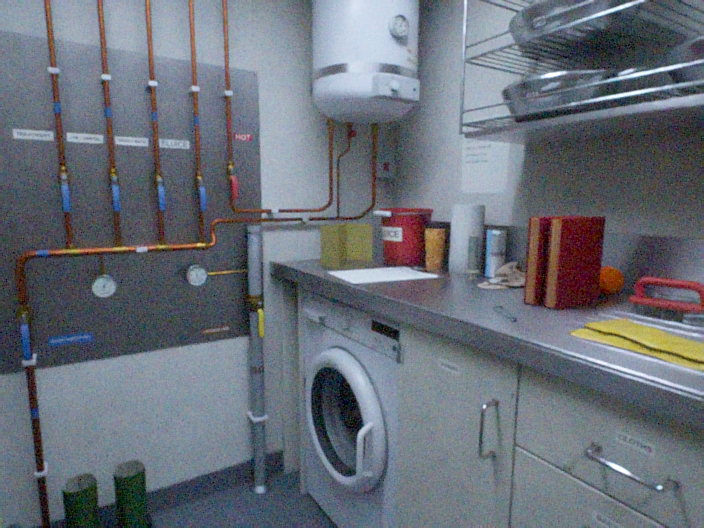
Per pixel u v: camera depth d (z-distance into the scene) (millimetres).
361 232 1851
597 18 967
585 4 983
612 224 1269
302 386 1740
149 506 1675
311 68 1788
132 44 1457
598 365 700
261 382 1768
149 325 1594
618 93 1089
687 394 603
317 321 1536
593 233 1103
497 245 1440
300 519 1670
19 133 1333
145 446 1646
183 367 1680
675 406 615
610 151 1258
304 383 1666
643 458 679
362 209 2002
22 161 1346
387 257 1752
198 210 1582
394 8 1494
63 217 1418
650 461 672
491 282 1347
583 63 1302
